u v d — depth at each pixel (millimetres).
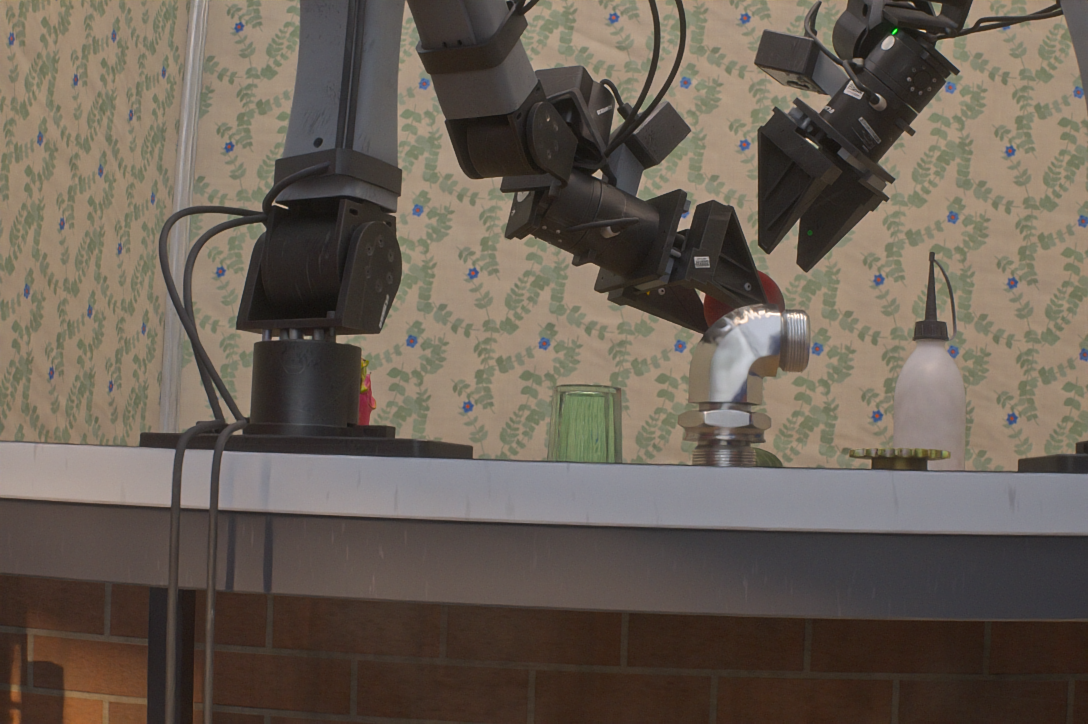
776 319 1021
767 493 821
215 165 2003
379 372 1944
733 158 1906
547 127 1139
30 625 2170
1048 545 806
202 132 2011
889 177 1280
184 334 1986
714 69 1920
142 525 880
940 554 815
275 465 861
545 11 1959
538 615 2091
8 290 1542
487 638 2096
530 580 845
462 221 1947
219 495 864
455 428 1923
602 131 1232
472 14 1072
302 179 931
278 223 945
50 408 1647
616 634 2077
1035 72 1862
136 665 2147
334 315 907
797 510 818
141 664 2146
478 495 843
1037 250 1841
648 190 1917
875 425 1850
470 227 1945
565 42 1951
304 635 2124
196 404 1975
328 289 919
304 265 922
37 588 2174
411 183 1962
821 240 1312
